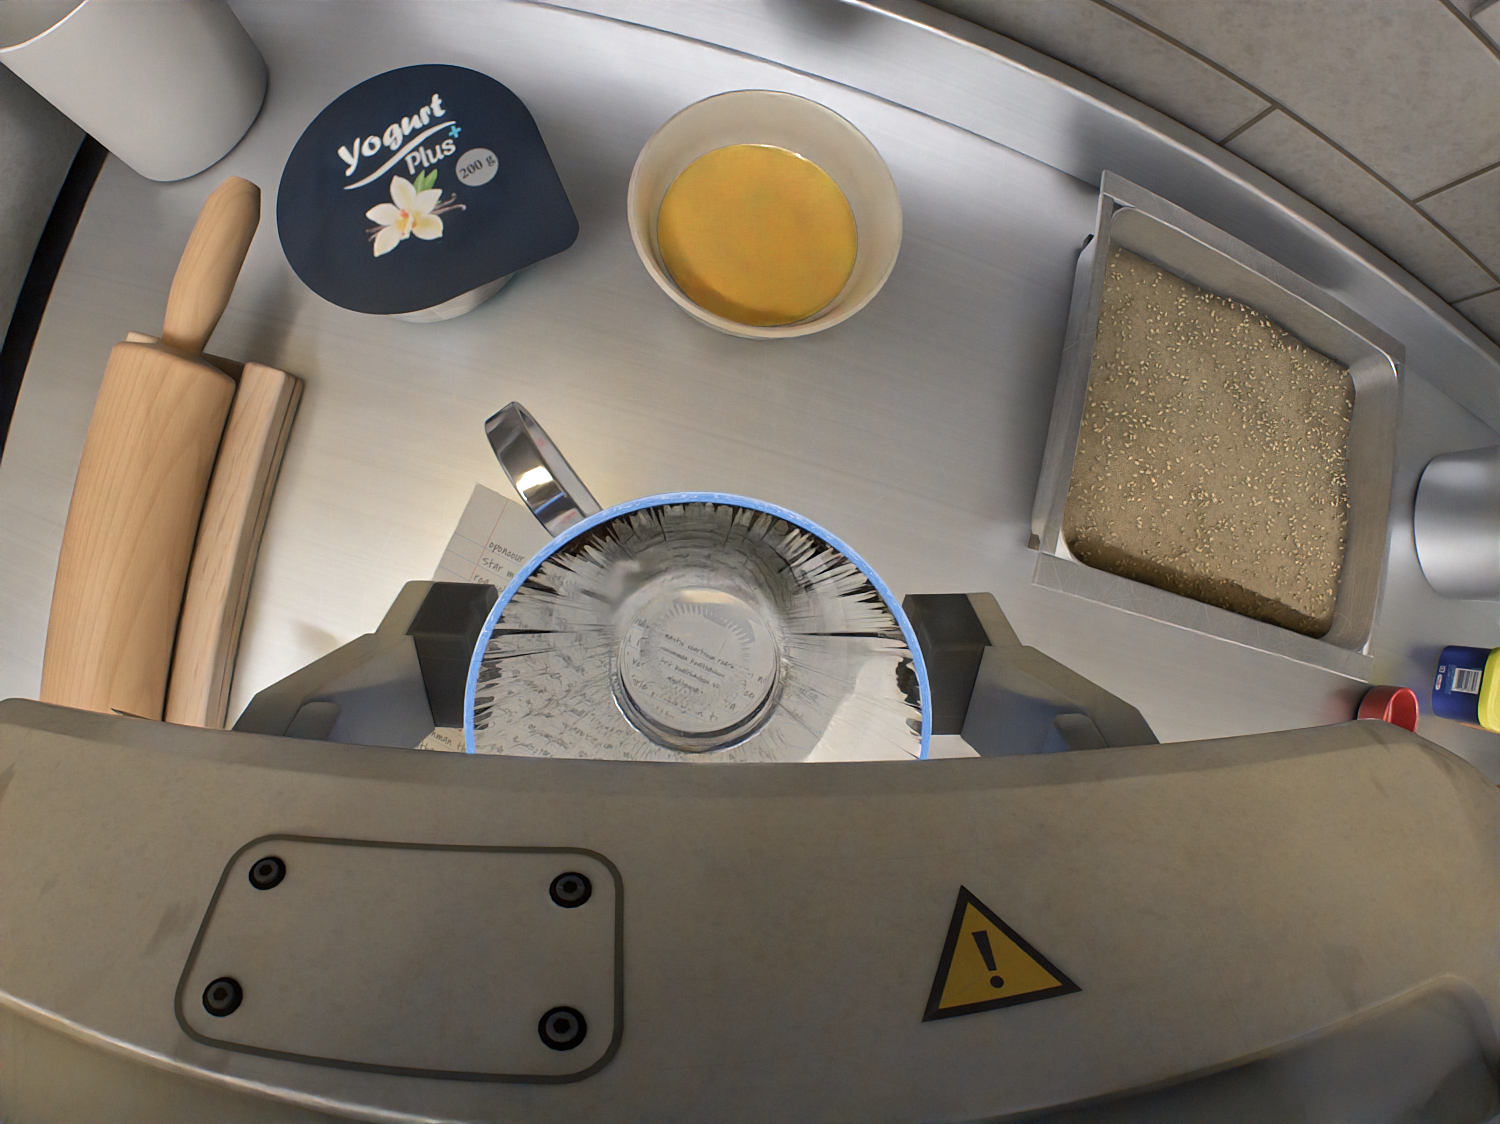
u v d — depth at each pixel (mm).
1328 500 361
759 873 61
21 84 212
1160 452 341
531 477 104
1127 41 265
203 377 238
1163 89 285
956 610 116
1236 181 305
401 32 299
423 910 54
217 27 229
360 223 239
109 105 206
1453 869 57
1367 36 202
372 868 56
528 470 104
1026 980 52
